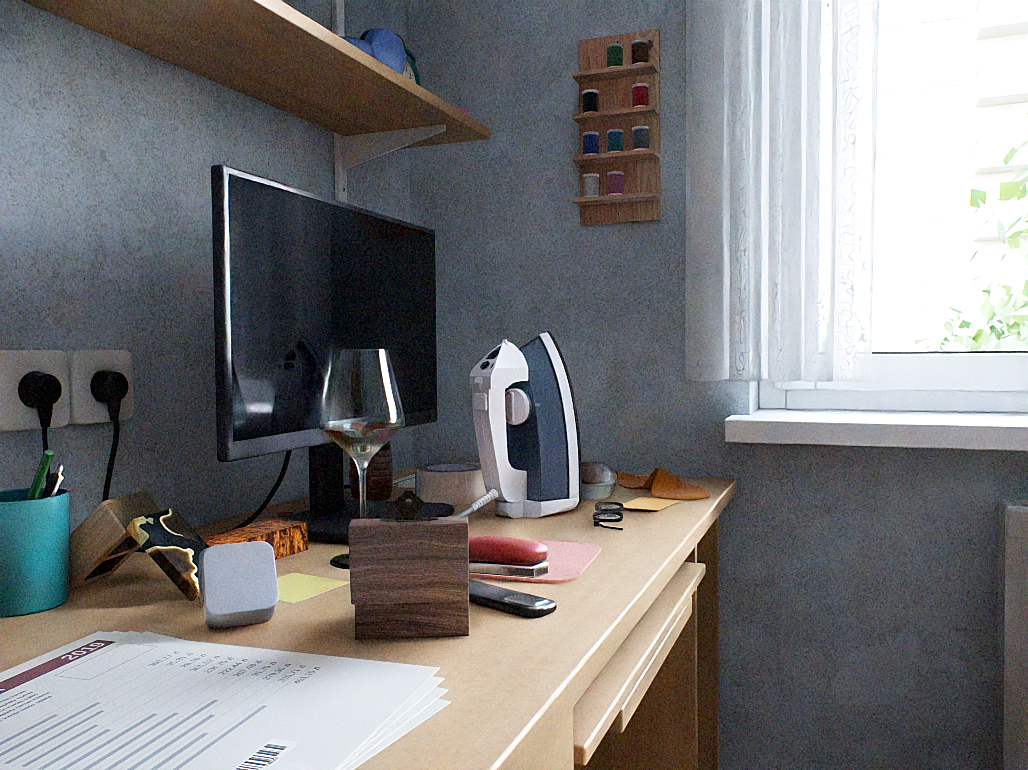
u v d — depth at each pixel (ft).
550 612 2.342
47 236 3.023
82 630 2.243
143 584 2.685
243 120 4.004
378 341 3.742
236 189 2.819
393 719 1.664
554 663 1.974
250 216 2.890
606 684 2.538
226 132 3.894
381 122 4.440
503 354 3.637
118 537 2.546
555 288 5.180
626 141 4.936
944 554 4.427
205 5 2.927
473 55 5.331
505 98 5.260
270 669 1.926
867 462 4.552
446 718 1.683
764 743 4.804
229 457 2.793
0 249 2.856
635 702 2.641
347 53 3.430
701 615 4.778
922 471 4.453
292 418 3.125
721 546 4.857
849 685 4.624
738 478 4.808
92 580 2.698
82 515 3.165
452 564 2.083
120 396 3.182
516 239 5.265
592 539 3.262
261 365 2.949
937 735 4.469
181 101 3.630
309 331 3.229
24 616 2.368
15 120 2.906
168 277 3.564
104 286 3.256
